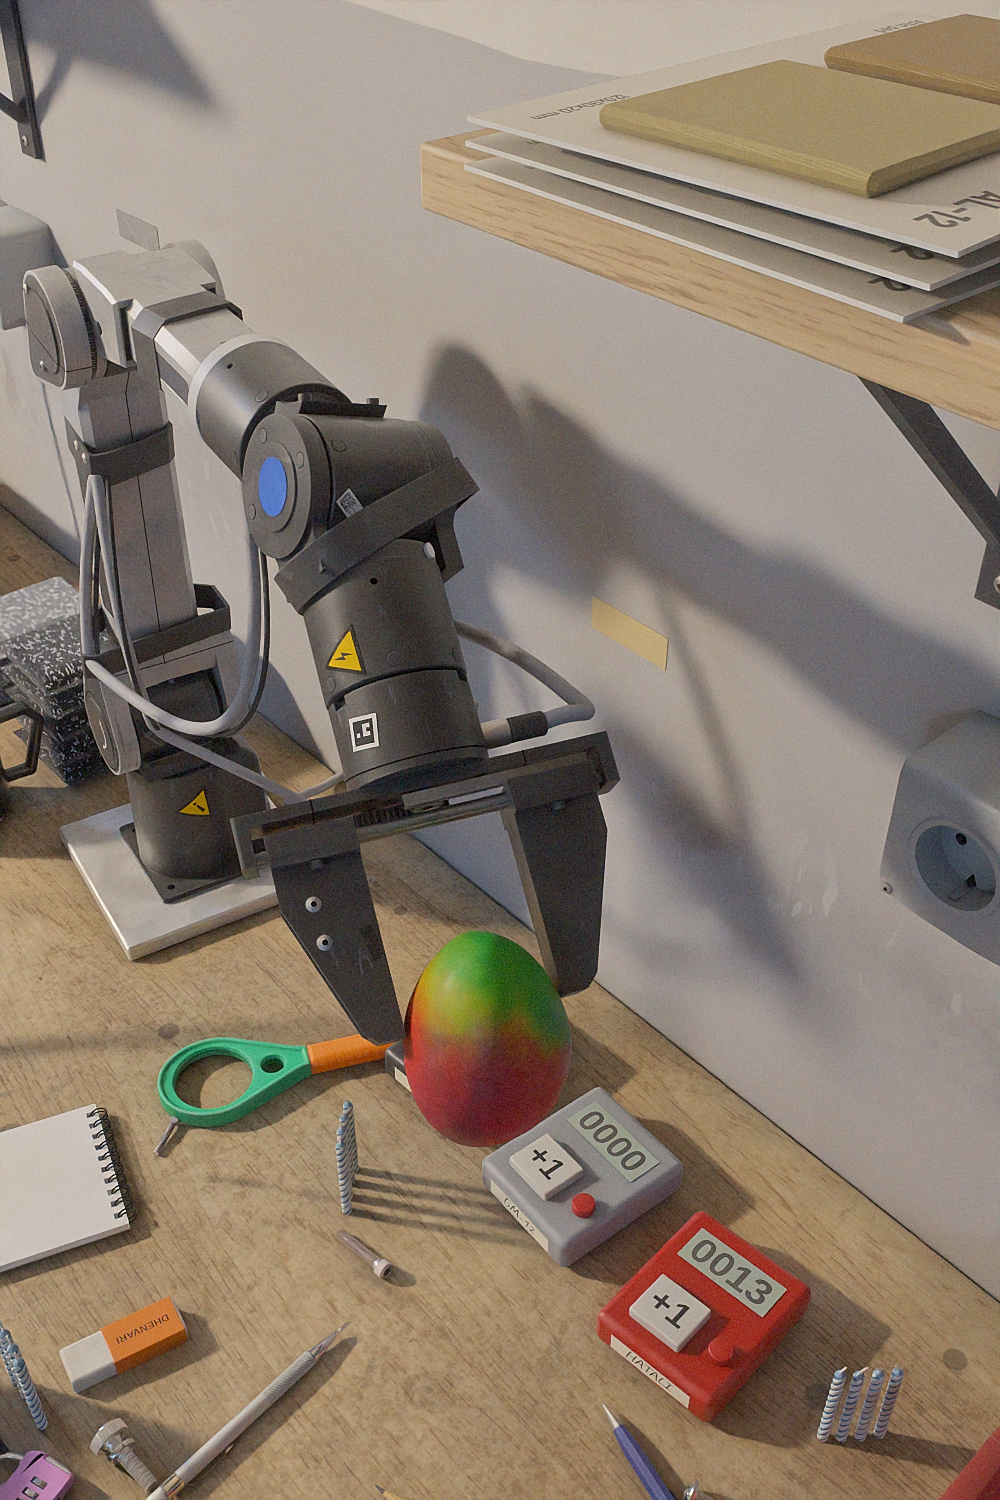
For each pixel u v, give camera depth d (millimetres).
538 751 578
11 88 1095
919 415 483
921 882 630
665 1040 932
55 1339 766
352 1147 836
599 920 566
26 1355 758
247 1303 784
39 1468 699
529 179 395
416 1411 736
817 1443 724
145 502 875
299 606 586
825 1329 773
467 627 644
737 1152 864
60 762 1118
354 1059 906
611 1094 898
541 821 572
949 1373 753
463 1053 525
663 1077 909
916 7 531
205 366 644
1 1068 911
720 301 366
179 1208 831
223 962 985
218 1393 743
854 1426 731
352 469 578
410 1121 881
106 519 845
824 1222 826
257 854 561
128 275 726
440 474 602
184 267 736
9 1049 923
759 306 357
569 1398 742
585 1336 770
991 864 620
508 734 587
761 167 351
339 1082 904
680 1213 830
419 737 558
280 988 966
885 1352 763
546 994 539
